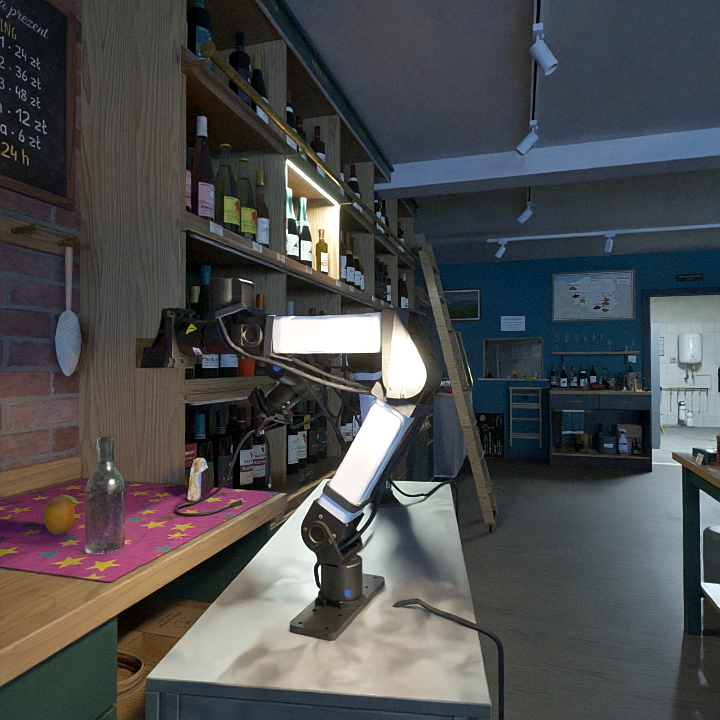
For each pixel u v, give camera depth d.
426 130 3.069
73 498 1.209
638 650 2.243
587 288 6.659
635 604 2.672
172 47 1.401
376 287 3.386
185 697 0.603
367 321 0.750
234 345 0.819
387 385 0.717
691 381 10.262
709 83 2.560
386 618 0.747
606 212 4.737
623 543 3.581
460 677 0.606
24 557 0.850
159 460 1.395
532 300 6.858
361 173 3.240
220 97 1.579
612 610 2.608
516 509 4.423
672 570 3.111
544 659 2.176
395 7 2.011
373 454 0.748
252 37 1.999
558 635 2.369
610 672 2.084
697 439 8.499
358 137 2.869
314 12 2.039
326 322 0.779
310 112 2.595
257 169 2.031
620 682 2.018
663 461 6.587
